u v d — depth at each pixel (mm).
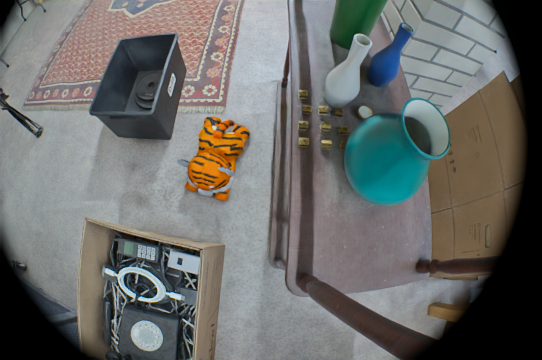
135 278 577
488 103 566
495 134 529
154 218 856
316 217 347
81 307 398
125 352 369
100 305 483
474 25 409
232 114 1037
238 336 669
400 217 340
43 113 1066
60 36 1358
